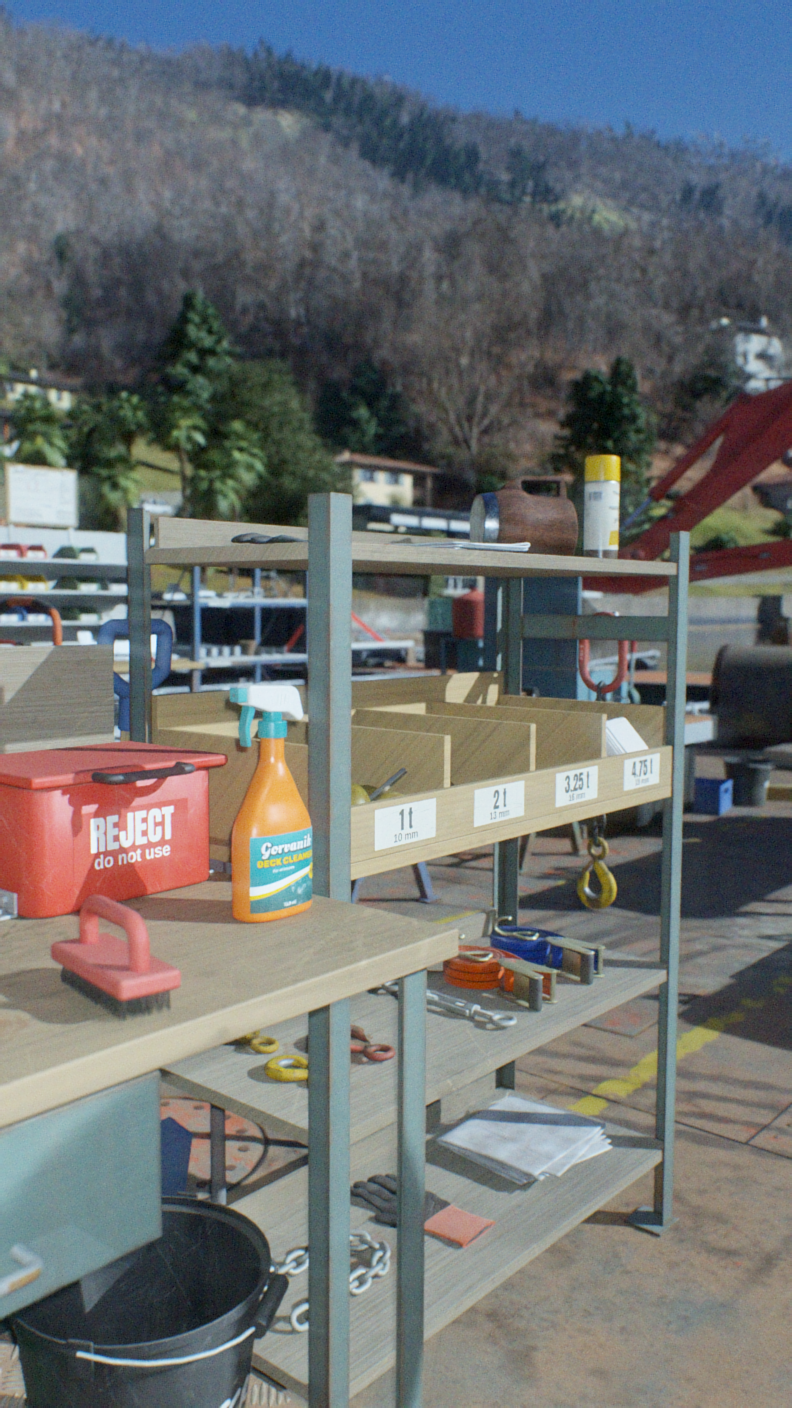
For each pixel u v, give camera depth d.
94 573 7.017
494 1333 1.924
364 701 2.095
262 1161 2.507
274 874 1.298
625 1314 1.978
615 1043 3.197
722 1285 2.064
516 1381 1.806
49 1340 1.172
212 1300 1.420
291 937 1.243
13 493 6.554
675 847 2.197
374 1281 1.798
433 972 2.184
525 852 5.222
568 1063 3.056
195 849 1.461
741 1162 2.519
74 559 6.739
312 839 1.484
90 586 6.797
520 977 2.016
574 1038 3.231
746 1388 1.793
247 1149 2.550
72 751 1.494
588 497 2.138
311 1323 1.537
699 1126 2.692
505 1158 2.124
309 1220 1.528
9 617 6.407
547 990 2.039
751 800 6.928
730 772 6.969
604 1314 1.978
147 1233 0.985
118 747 1.537
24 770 1.324
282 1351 1.629
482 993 2.068
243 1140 2.598
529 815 1.817
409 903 4.672
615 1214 2.302
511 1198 2.051
